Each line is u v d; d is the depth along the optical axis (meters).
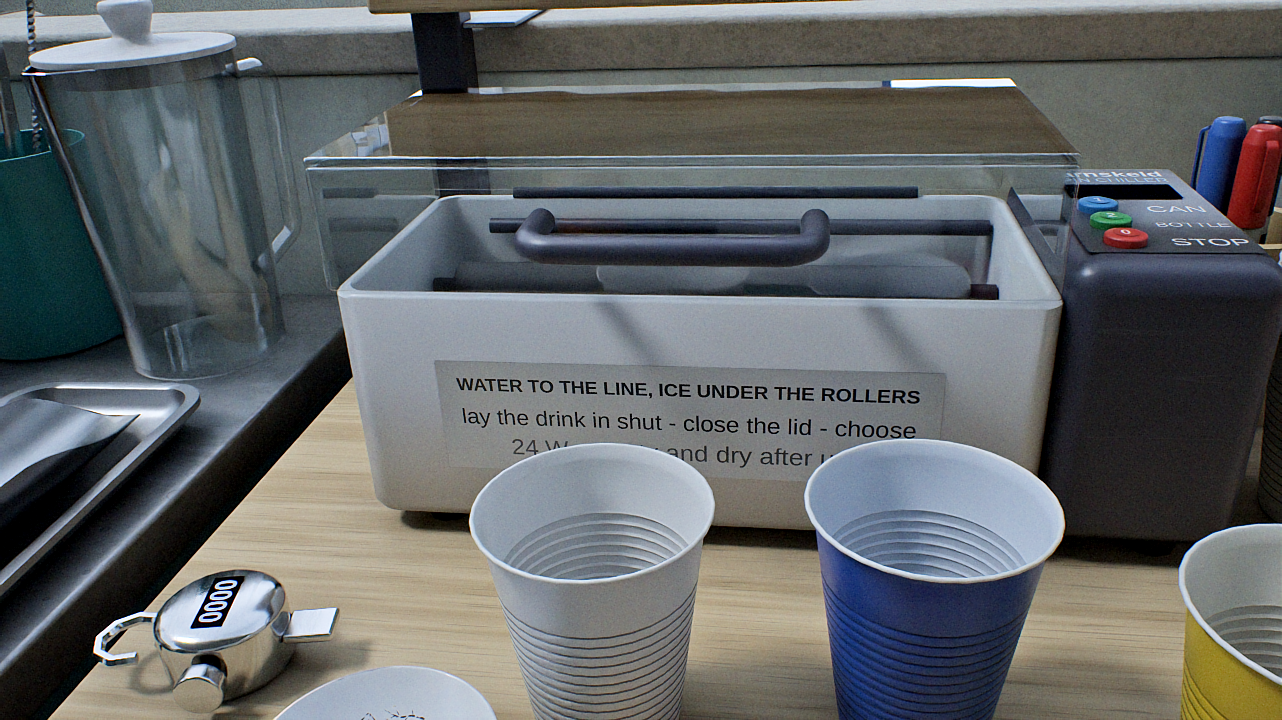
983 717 0.307
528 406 0.411
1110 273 0.356
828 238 0.338
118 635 0.464
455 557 0.430
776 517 0.417
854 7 0.607
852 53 0.595
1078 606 0.384
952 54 0.587
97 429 0.532
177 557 0.507
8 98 0.586
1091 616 0.379
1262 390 0.367
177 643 0.349
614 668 0.294
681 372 0.394
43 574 0.432
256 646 0.355
